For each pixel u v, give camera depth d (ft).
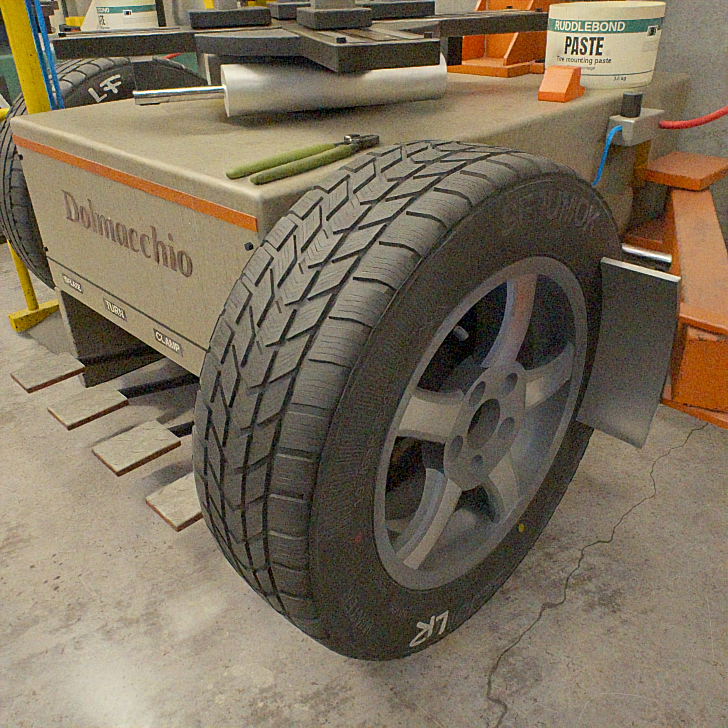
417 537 2.502
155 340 3.521
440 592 2.753
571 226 2.454
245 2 5.622
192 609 3.187
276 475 1.958
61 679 2.889
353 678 2.854
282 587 2.133
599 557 3.391
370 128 3.290
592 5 4.445
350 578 2.175
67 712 2.759
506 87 4.249
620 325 2.866
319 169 2.646
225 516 2.228
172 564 3.433
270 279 2.084
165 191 2.847
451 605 2.822
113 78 4.750
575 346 2.948
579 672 2.847
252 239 2.521
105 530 3.658
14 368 5.208
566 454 3.207
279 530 2.022
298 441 1.901
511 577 3.297
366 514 2.156
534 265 2.417
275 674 2.880
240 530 2.154
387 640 2.505
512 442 2.864
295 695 2.794
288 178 2.545
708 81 4.942
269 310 2.055
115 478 4.034
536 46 4.815
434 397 2.251
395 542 2.541
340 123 3.417
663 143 4.579
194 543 3.555
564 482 3.274
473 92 4.121
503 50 4.968
